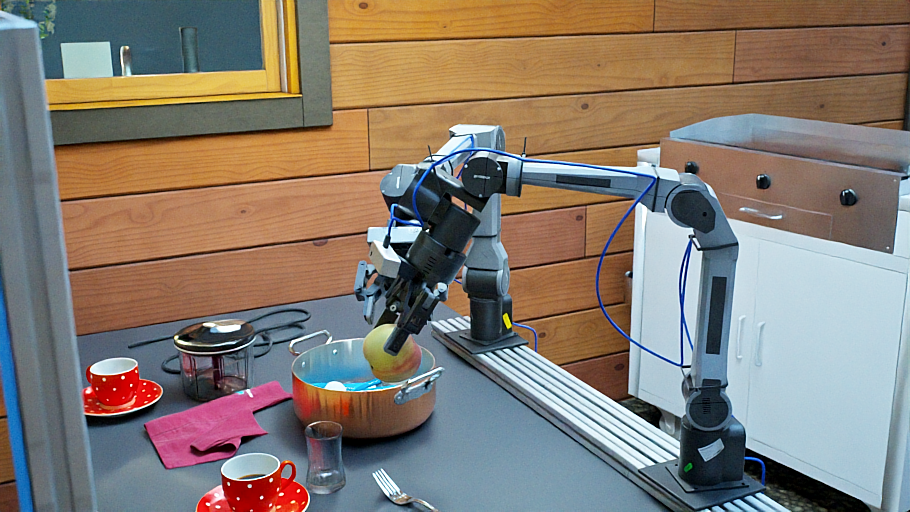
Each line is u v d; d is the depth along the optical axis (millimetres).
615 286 3425
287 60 2724
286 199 2789
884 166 2481
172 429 1603
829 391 2620
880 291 2446
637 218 3125
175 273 2690
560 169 1270
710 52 3379
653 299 3123
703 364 1294
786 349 2717
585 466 1484
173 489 1427
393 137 2899
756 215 2696
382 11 2792
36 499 495
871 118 3828
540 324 3312
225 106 2625
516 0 2983
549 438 1578
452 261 1302
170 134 2576
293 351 1689
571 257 3307
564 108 3155
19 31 442
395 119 2888
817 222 2565
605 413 1598
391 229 1403
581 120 3196
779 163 2638
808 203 2581
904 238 2369
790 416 2742
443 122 2964
